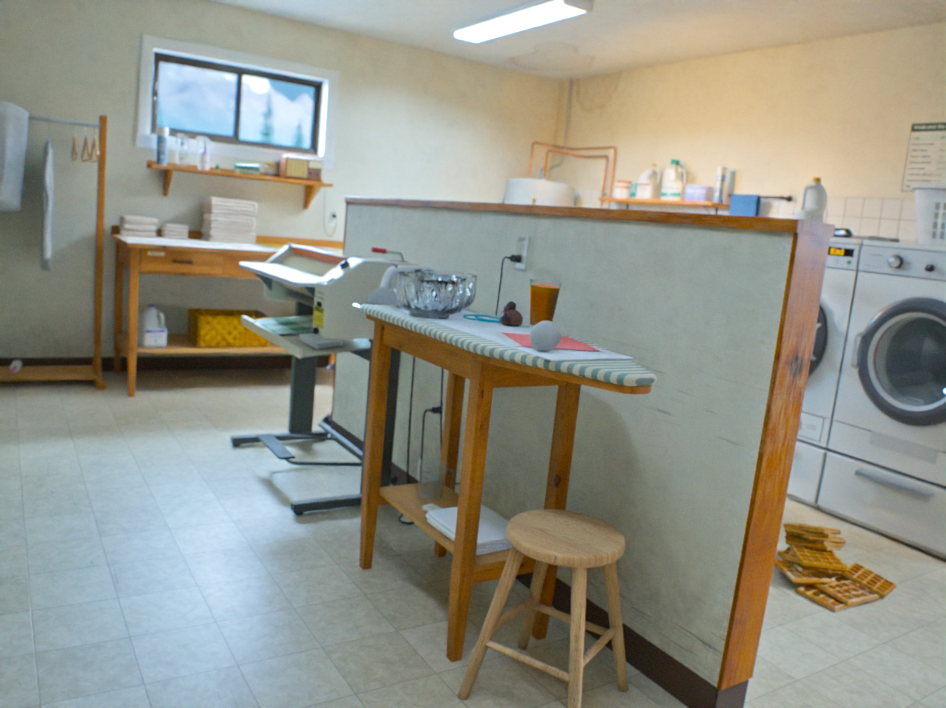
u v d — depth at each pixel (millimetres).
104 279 4796
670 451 1979
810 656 2219
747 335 1773
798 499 3638
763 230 1732
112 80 4601
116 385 4584
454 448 2613
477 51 5588
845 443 3408
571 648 1730
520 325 2291
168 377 4926
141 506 2836
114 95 4623
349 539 2745
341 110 5417
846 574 2718
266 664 1930
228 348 4704
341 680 1898
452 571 2009
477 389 1901
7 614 2011
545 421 2428
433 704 1839
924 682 2118
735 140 4873
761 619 1868
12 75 4311
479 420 1916
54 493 2863
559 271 2364
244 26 4953
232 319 4702
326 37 5257
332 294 2761
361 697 1837
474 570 2011
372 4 4588
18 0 4252
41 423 3694
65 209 4600
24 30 4298
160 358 5072
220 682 1834
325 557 2580
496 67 6021
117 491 2953
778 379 1713
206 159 4853
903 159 3945
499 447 2649
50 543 2453
